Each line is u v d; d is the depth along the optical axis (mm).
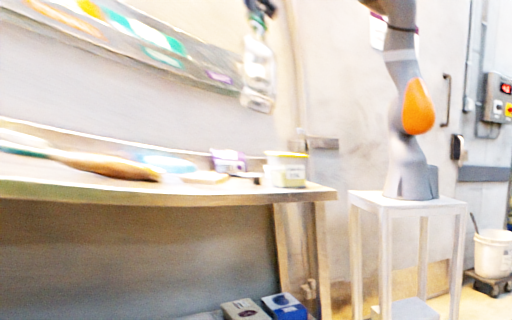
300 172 1236
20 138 1113
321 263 1355
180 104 1358
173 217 1414
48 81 1239
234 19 1411
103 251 1347
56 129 1239
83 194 889
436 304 2459
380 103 1823
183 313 1524
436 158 2204
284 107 1578
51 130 1236
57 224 1293
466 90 2333
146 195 932
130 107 1302
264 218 1645
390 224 1383
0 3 1187
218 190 1053
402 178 1490
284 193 1152
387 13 1266
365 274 2049
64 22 1218
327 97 1618
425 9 1863
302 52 1495
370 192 1622
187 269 1487
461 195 2600
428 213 1485
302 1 1462
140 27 1278
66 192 880
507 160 2897
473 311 2405
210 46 1378
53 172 967
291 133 1629
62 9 1218
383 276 1435
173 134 1361
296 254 1806
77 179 933
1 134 1137
